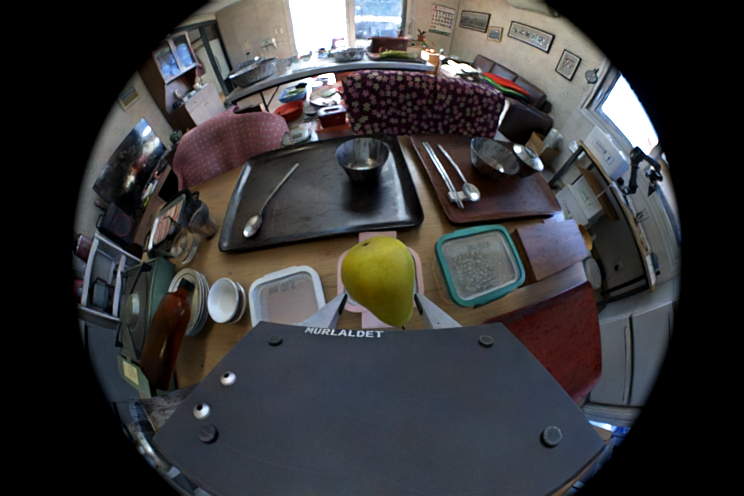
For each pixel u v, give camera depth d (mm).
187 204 363
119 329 134
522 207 366
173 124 995
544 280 307
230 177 401
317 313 133
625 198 481
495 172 339
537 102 1130
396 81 346
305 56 931
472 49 1724
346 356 59
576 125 902
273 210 346
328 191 362
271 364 51
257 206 351
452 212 348
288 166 394
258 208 349
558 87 846
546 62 755
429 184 383
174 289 242
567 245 276
